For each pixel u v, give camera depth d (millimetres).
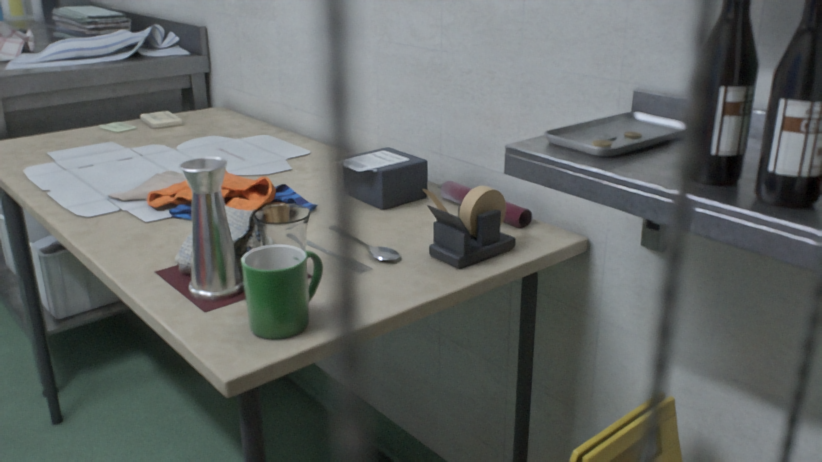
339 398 128
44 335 1944
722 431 1144
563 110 1234
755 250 734
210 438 1972
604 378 1302
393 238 1246
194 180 989
